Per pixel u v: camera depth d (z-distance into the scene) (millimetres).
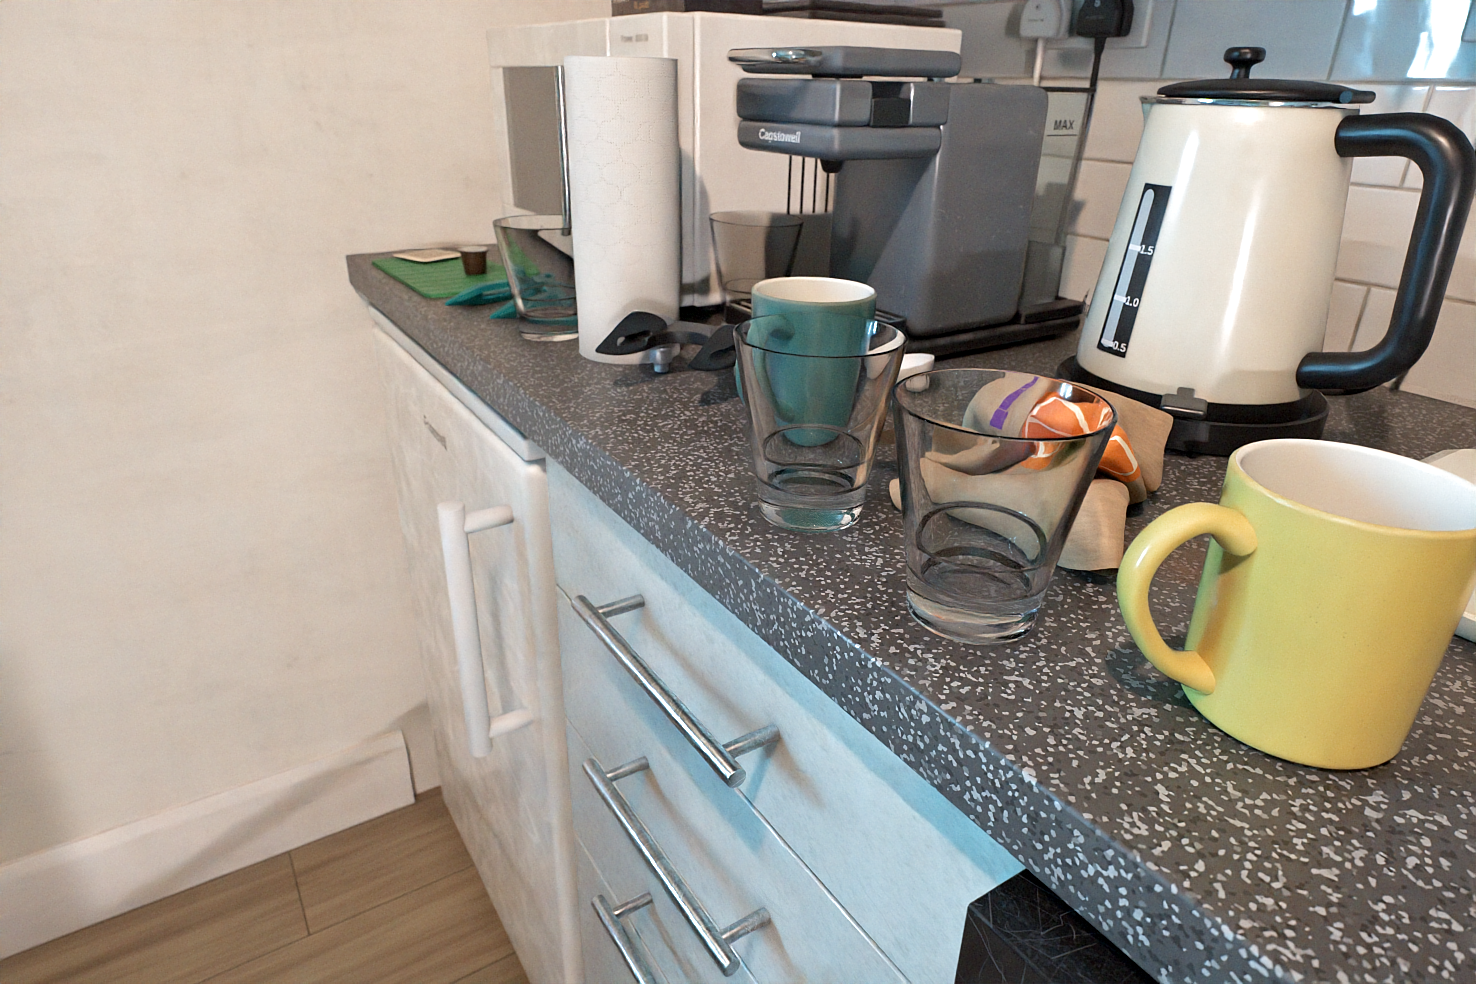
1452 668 370
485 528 767
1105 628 392
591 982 954
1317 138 525
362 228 1157
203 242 1068
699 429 604
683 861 652
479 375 759
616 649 554
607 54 855
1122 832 284
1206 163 545
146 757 1248
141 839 1268
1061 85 921
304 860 1385
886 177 723
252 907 1305
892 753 404
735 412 637
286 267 1125
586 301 729
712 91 803
